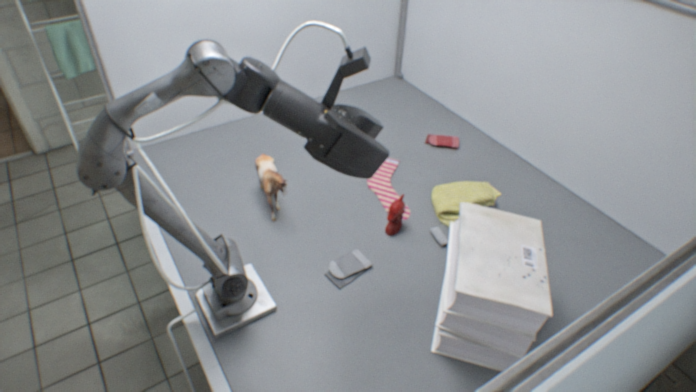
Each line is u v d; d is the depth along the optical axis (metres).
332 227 1.236
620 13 1.086
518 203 1.326
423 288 1.089
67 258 2.144
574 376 0.334
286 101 0.725
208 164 1.431
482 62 1.504
